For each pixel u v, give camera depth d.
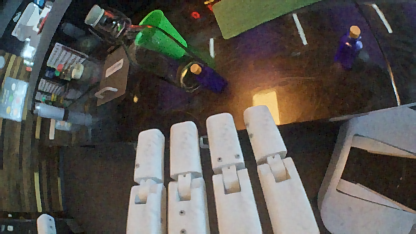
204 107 0.314
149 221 0.056
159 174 0.076
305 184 0.785
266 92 0.262
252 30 0.296
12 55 1.772
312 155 0.801
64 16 0.470
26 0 1.767
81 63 0.852
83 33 0.611
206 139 0.638
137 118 0.407
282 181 0.059
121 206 1.478
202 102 0.318
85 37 0.642
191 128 0.086
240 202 0.057
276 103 0.251
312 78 0.229
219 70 0.314
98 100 0.551
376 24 0.176
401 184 0.182
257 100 0.267
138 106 0.415
